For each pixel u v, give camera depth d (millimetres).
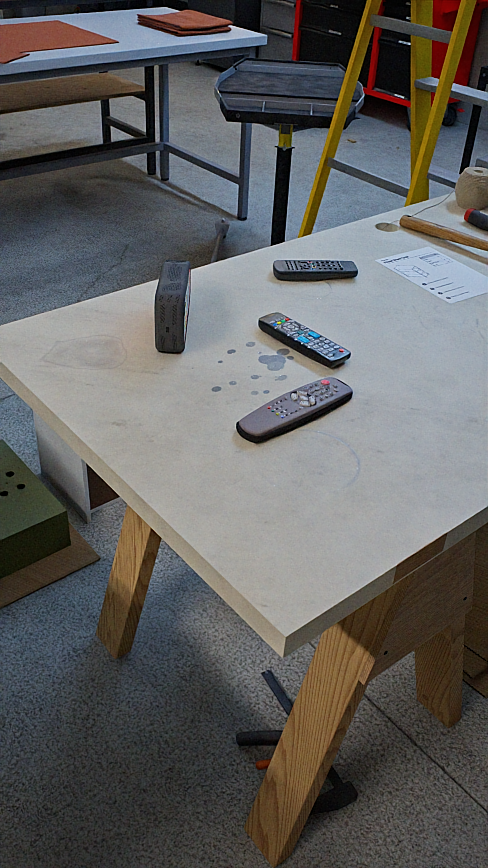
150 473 1015
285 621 831
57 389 1160
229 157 4517
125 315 1350
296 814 1321
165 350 1241
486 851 1419
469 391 1207
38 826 1417
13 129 4754
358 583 879
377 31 4948
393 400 1178
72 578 1895
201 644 1757
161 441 1071
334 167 2361
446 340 1332
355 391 1193
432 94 4946
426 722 1625
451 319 1394
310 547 921
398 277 1523
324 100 2728
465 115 5289
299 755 1302
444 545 967
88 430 1083
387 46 4958
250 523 949
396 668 1729
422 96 2527
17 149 4456
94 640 1752
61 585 1876
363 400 1174
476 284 1512
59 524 1911
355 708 1239
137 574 1617
